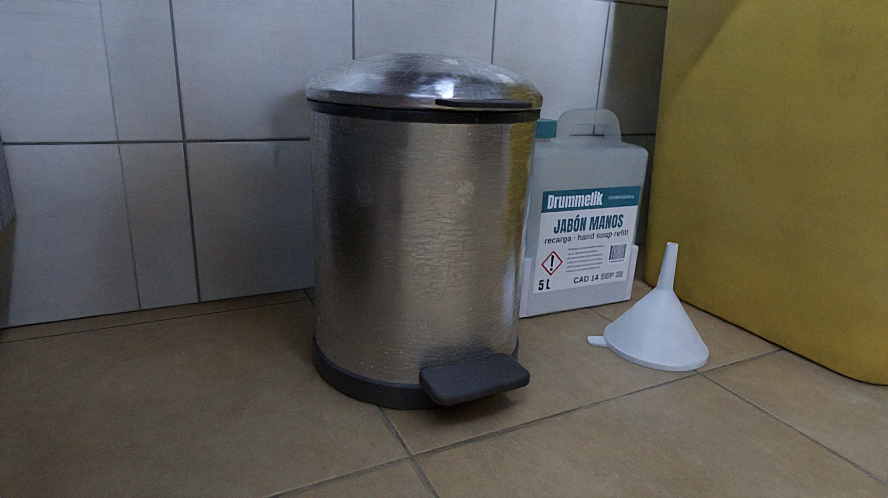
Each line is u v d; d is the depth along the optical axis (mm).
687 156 732
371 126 434
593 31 844
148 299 670
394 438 464
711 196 708
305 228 732
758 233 657
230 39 627
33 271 608
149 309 676
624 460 451
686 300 768
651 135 962
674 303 613
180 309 680
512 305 530
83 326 627
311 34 664
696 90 706
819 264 599
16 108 559
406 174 439
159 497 391
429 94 418
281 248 725
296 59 665
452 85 425
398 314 476
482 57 774
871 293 558
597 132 905
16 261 598
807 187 599
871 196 545
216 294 705
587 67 859
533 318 702
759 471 446
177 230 662
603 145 690
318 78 471
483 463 440
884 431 506
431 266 463
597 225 700
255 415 486
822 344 608
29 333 606
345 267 483
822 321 605
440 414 499
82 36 566
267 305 702
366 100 426
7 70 547
